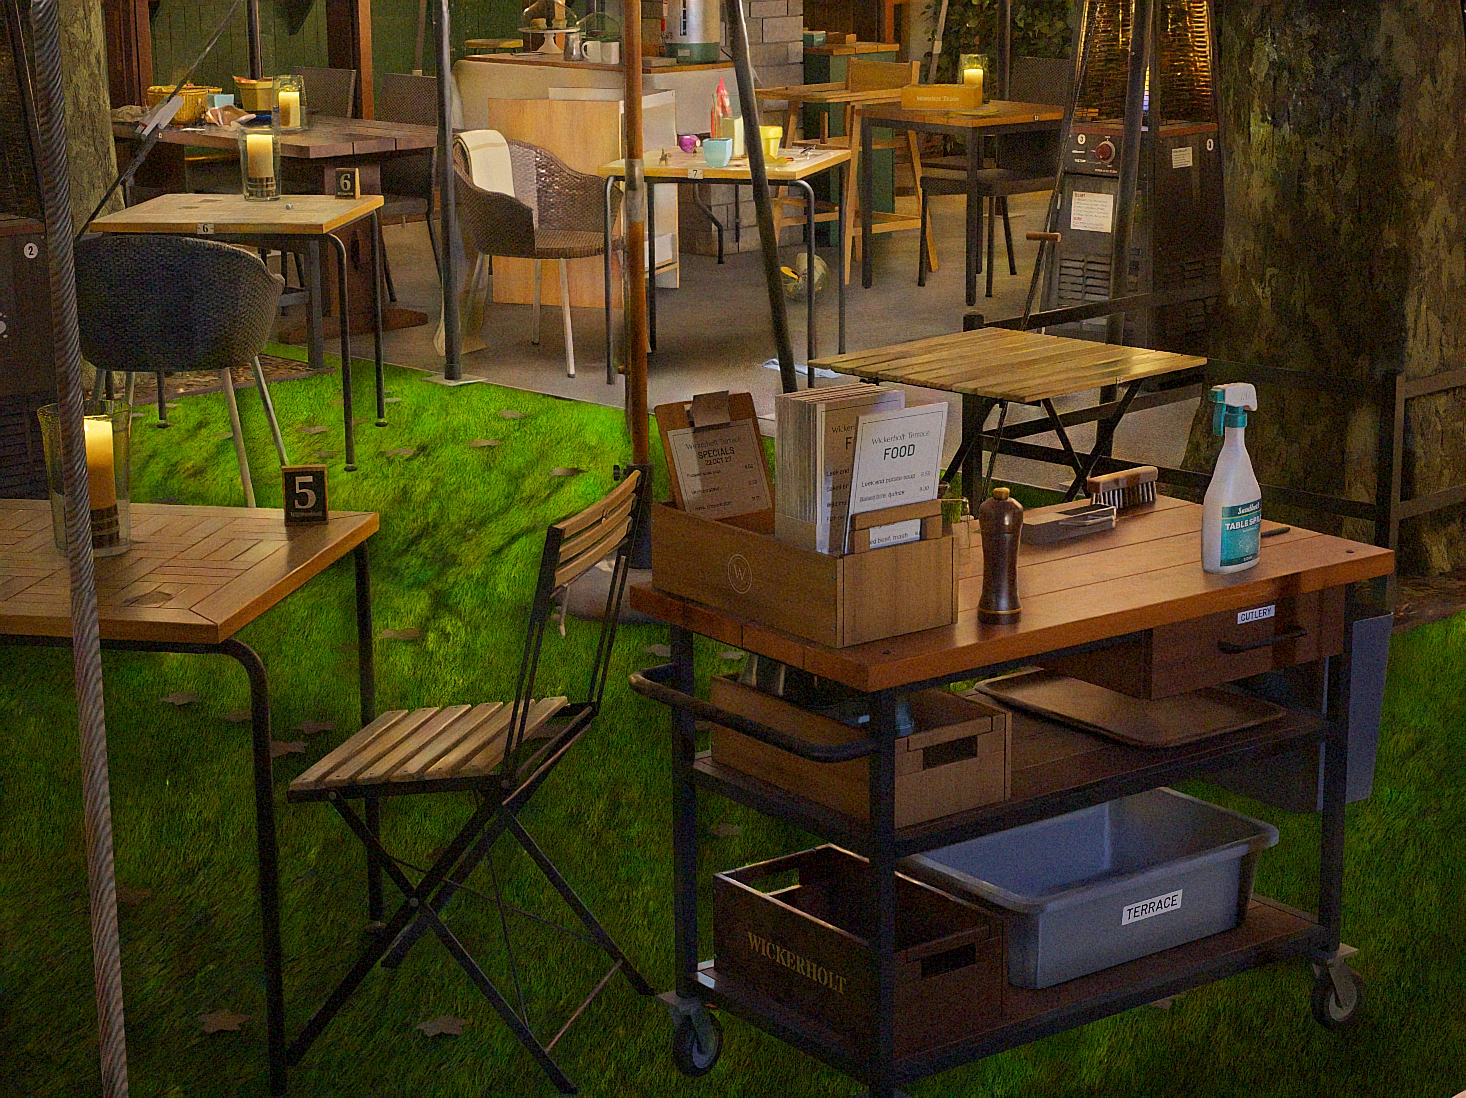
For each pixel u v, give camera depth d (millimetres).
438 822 5405
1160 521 4417
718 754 4108
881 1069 3836
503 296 11619
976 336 6363
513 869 5168
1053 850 4520
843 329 10330
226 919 4939
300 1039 4298
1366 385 6579
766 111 12988
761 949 4094
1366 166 6951
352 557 7465
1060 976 4132
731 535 3880
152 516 4607
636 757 5769
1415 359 7072
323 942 4831
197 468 8567
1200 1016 4469
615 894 5033
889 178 13381
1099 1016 4073
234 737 5961
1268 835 4307
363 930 4884
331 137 10573
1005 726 3909
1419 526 7110
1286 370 6730
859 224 12640
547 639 6662
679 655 4075
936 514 3789
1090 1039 4408
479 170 10184
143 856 5235
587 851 5249
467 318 10172
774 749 3994
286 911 4955
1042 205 14636
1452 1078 4257
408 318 11038
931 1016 3927
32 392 7410
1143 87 7944
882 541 3766
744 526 3984
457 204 10244
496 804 4119
